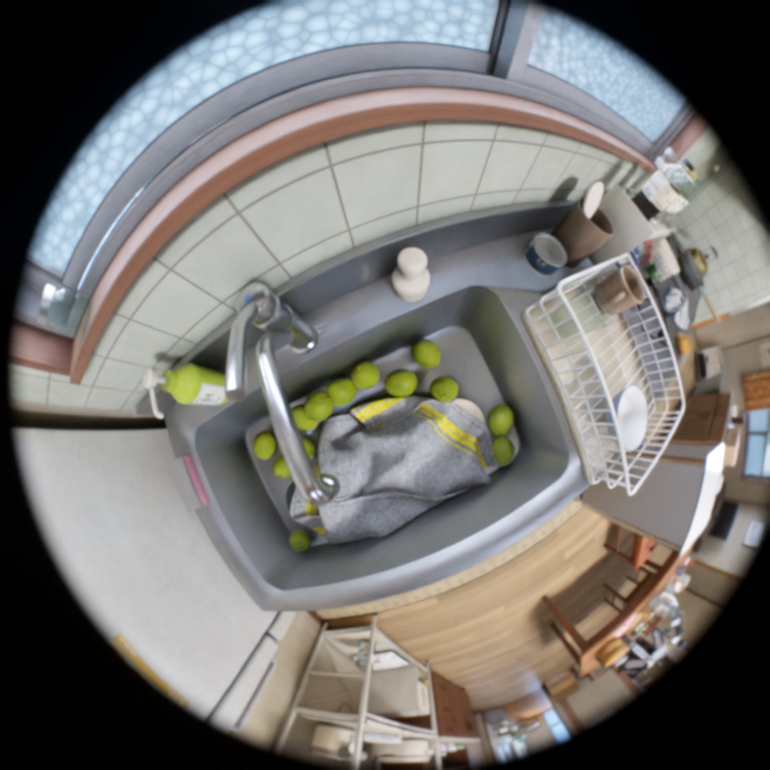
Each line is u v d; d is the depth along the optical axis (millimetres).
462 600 968
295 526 473
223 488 349
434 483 436
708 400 706
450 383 459
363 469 470
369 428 518
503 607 946
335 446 466
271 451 461
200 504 278
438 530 371
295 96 76
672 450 504
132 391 213
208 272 177
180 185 81
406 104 89
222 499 330
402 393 473
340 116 86
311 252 251
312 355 346
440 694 497
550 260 323
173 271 138
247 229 164
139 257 81
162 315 170
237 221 147
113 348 127
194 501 278
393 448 456
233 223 146
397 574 299
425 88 97
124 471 181
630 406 288
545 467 379
